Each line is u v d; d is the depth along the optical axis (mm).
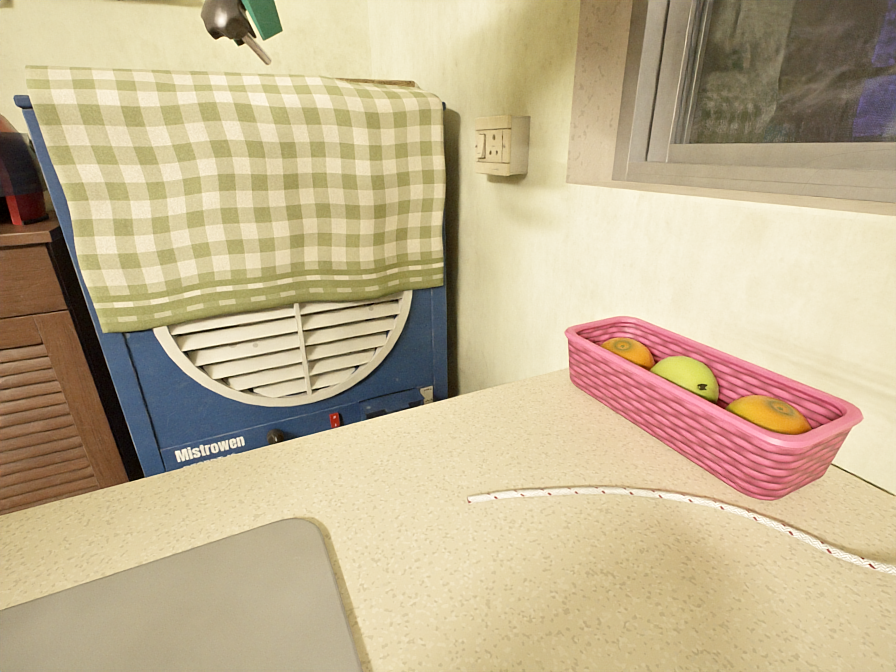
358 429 448
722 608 270
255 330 839
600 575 292
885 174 402
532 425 448
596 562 301
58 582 296
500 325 885
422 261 915
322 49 1200
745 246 440
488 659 246
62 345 871
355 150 787
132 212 688
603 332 534
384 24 1131
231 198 734
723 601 274
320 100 743
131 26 1028
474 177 873
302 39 1174
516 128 688
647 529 326
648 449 410
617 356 439
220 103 686
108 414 962
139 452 819
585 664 243
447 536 324
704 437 369
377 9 1154
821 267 386
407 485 373
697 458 382
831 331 388
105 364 1005
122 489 375
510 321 850
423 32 954
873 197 413
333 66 1224
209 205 725
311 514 346
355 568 301
